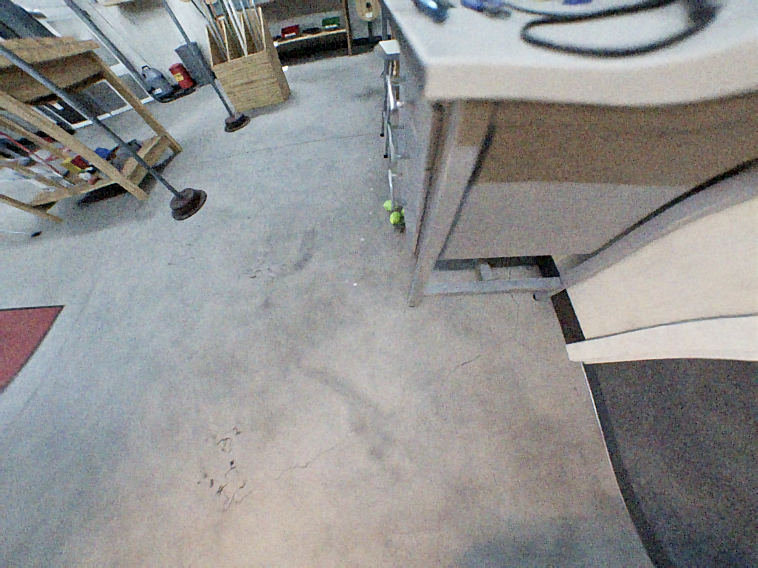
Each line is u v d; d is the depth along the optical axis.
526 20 0.196
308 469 0.649
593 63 0.124
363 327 0.849
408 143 0.435
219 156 1.605
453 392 0.710
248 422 0.731
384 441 0.667
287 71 2.458
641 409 0.591
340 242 1.051
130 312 1.014
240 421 0.735
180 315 0.968
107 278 1.157
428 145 0.270
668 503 0.487
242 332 0.894
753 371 0.597
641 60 0.120
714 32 0.125
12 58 0.592
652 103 0.140
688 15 0.145
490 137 0.253
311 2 2.214
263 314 0.922
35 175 1.124
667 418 0.568
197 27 2.310
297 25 2.349
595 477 0.535
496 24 0.188
